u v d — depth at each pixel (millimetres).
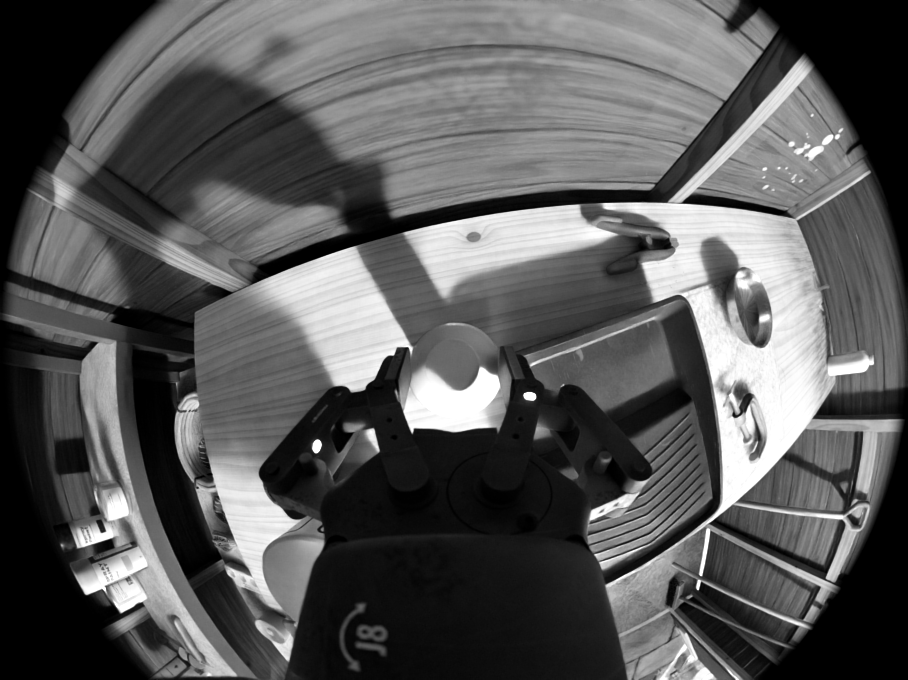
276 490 72
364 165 274
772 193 326
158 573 182
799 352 311
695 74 123
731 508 825
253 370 349
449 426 331
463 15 109
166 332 469
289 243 382
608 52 135
